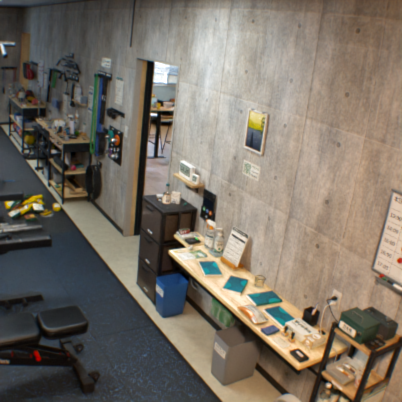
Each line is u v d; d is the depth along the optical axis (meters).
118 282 4.435
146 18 4.498
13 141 8.968
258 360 3.422
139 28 4.649
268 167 3.151
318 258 2.822
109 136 5.422
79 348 3.365
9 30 9.617
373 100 2.366
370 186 2.442
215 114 3.629
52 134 6.245
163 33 4.227
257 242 3.324
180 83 4.041
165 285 4.049
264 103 3.123
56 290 4.157
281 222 3.088
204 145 3.802
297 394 3.069
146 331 3.757
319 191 2.770
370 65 2.354
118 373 3.232
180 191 4.203
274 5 2.930
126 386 3.116
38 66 8.442
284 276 3.105
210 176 3.767
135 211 5.379
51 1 7.441
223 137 3.566
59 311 3.073
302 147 2.858
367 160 2.443
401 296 2.316
